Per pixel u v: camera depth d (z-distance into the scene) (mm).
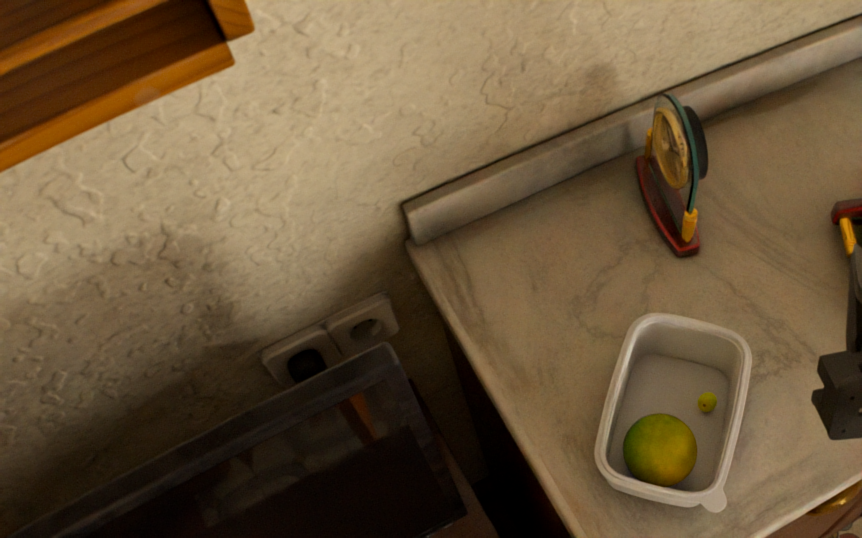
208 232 751
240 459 650
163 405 929
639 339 855
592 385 881
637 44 855
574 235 939
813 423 888
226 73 620
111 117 387
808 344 918
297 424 655
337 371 654
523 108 848
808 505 859
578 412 870
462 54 741
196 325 849
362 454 763
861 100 1040
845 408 395
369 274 944
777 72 996
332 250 873
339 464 754
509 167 890
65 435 870
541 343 892
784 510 854
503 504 1776
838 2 970
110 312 761
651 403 879
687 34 882
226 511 708
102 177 632
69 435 874
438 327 1124
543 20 757
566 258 928
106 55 383
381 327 1025
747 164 991
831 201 984
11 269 651
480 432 1404
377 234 892
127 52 385
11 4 391
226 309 856
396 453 801
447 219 903
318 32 637
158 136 632
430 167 848
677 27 864
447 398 1318
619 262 932
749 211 969
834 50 1018
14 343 719
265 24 603
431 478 901
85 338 770
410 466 844
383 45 684
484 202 913
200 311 835
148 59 384
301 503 778
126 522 630
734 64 965
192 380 922
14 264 648
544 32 771
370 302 978
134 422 923
